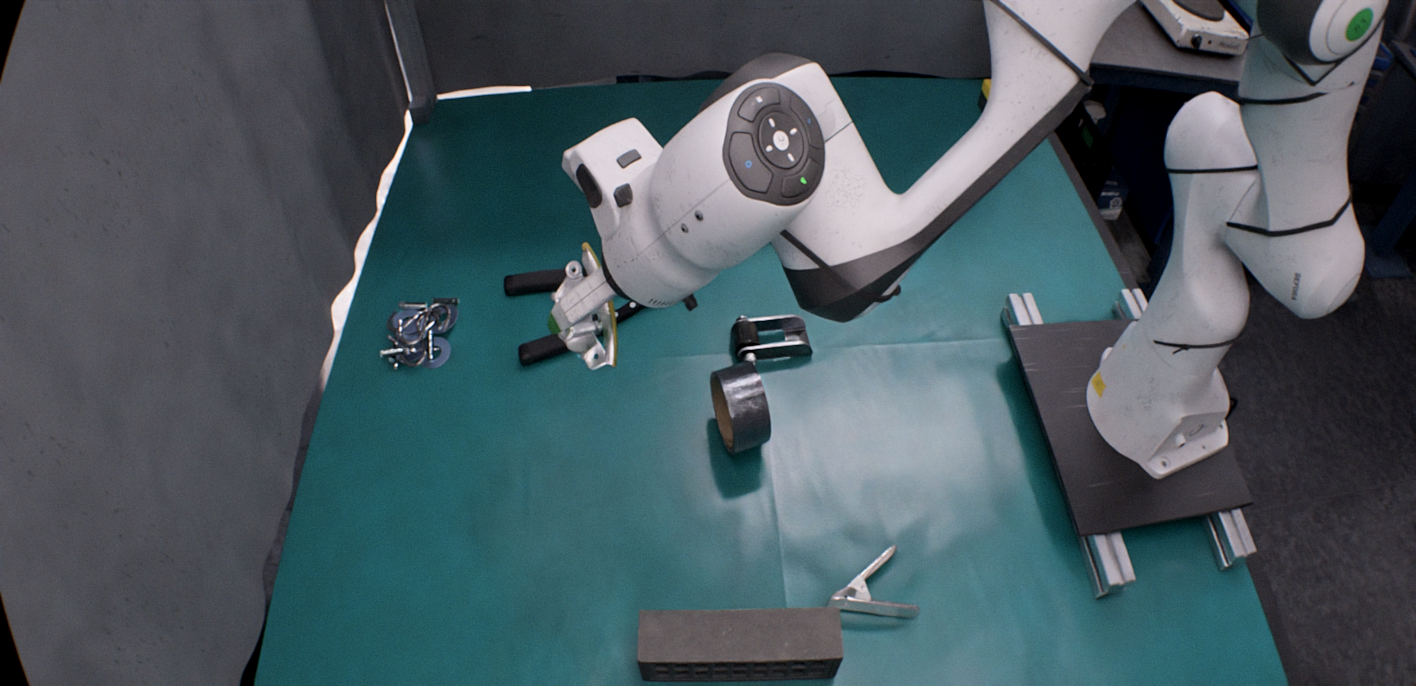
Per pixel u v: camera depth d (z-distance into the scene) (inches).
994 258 43.25
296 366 34.88
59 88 17.56
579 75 53.58
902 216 18.75
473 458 34.52
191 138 25.66
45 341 17.39
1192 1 61.37
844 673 28.69
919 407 36.65
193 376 25.53
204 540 25.34
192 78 25.36
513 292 40.55
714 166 15.74
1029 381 35.37
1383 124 94.10
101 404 20.13
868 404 36.74
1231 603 29.68
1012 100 16.40
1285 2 13.23
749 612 27.68
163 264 23.78
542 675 28.43
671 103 52.37
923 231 18.57
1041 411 34.28
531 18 49.78
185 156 25.22
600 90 53.43
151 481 22.35
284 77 33.12
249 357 30.25
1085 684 27.98
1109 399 32.82
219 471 27.32
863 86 54.23
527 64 52.42
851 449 35.15
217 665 25.60
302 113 35.64
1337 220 19.84
